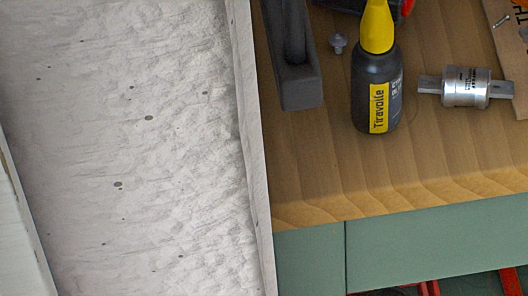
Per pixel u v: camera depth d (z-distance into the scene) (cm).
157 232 89.0
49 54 74.5
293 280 113.4
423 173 102.8
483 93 103.4
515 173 103.3
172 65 76.8
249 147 84.1
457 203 109.6
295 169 103.1
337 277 114.2
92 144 81.1
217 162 84.5
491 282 172.0
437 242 113.5
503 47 108.0
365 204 103.1
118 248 89.7
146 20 73.8
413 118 105.3
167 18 74.0
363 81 99.4
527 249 116.8
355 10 107.8
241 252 92.5
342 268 113.3
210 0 73.6
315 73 95.9
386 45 97.3
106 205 85.8
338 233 109.1
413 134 104.5
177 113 80.2
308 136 104.6
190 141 82.5
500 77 107.1
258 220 90.2
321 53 108.5
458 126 104.8
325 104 106.0
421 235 112.3
